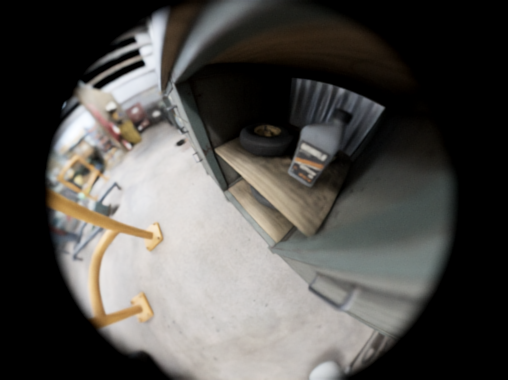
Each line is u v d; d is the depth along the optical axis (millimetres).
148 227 703
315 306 386
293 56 123
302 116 587
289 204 274
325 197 281
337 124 139
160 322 273
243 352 226
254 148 350
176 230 705
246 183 741
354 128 370
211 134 387
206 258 602
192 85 198
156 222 707
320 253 113
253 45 85
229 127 421
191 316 357
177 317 332
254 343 270
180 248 628
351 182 251
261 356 204
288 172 331
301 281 499
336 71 141
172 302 393
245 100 359
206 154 416
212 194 887
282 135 347
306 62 147
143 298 334
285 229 556
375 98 146
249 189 712
